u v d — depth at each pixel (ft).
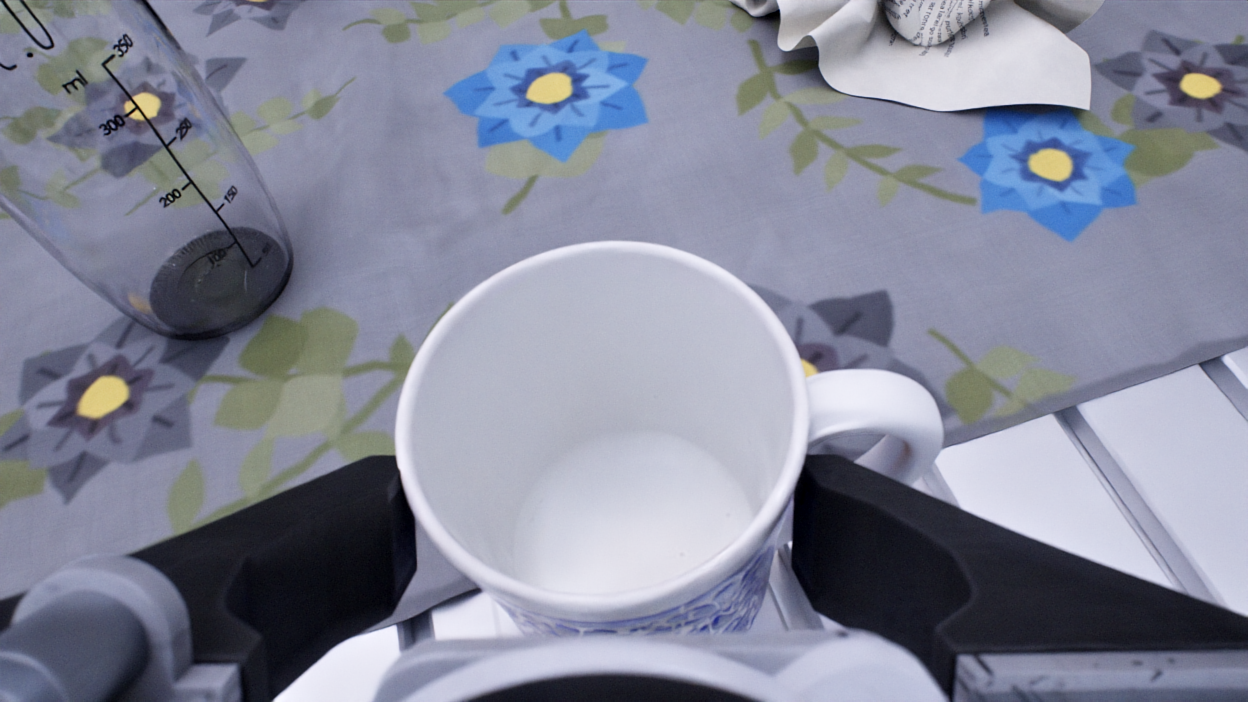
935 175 1.050
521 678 0.197
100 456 0.910
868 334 0.919
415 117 1.182
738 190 1.064
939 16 1.172
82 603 0.261
